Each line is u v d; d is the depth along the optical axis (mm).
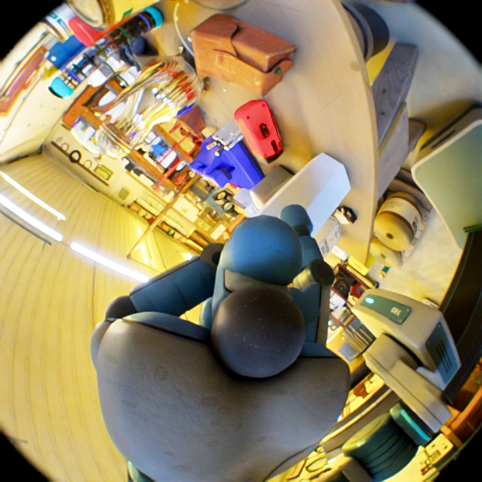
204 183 9031
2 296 887
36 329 1199
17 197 1849
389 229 722
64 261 2513
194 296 80
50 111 2209
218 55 117
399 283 1595
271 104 217
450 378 140
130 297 68
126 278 4025
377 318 299
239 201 609
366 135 145
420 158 396
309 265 110
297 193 227
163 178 3052
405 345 222
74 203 4037
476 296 197
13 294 1097
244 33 94
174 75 182
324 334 82
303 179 229
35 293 1509
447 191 354
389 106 221
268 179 373
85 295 2495
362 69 83
